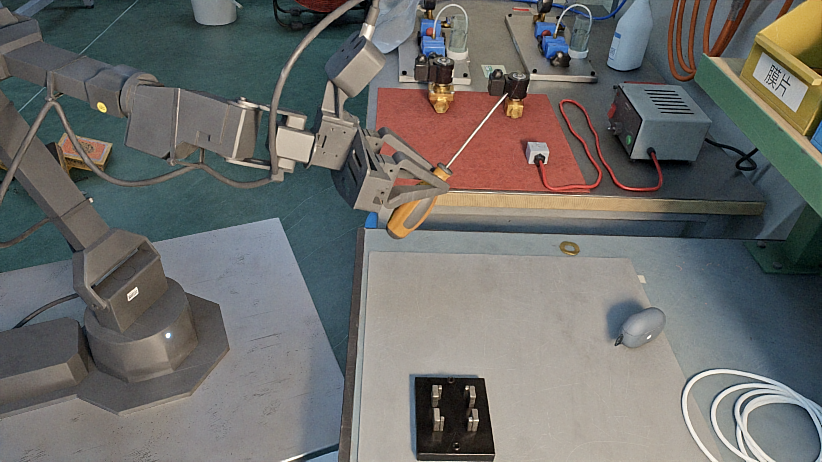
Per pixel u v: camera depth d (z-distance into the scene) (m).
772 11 1.070
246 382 0.783
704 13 1.301
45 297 0.881
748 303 0.814
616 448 0.626
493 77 1.163
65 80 0.539
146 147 0.529
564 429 0.641
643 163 1.092
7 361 0.723
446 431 0.615
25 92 2.859
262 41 3.518
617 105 1.147
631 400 0.675
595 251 0.884
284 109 0.544
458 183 1.003
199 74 3.120
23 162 0.651
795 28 0.627
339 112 0.529
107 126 2.651
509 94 1.174
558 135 1.154
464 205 1.005
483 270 0.835
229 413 0.745
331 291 1.915
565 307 0.786
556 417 0.652
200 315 0.858
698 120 1.039
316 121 0.547
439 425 0.609
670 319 0.782
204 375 0.779
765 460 0.622
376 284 0.801
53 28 3.500
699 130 1.049
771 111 0.601
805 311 0.808
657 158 1.084
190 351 0.803
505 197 0.996
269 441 0.718
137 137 0.530
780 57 0.583
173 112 0.516
